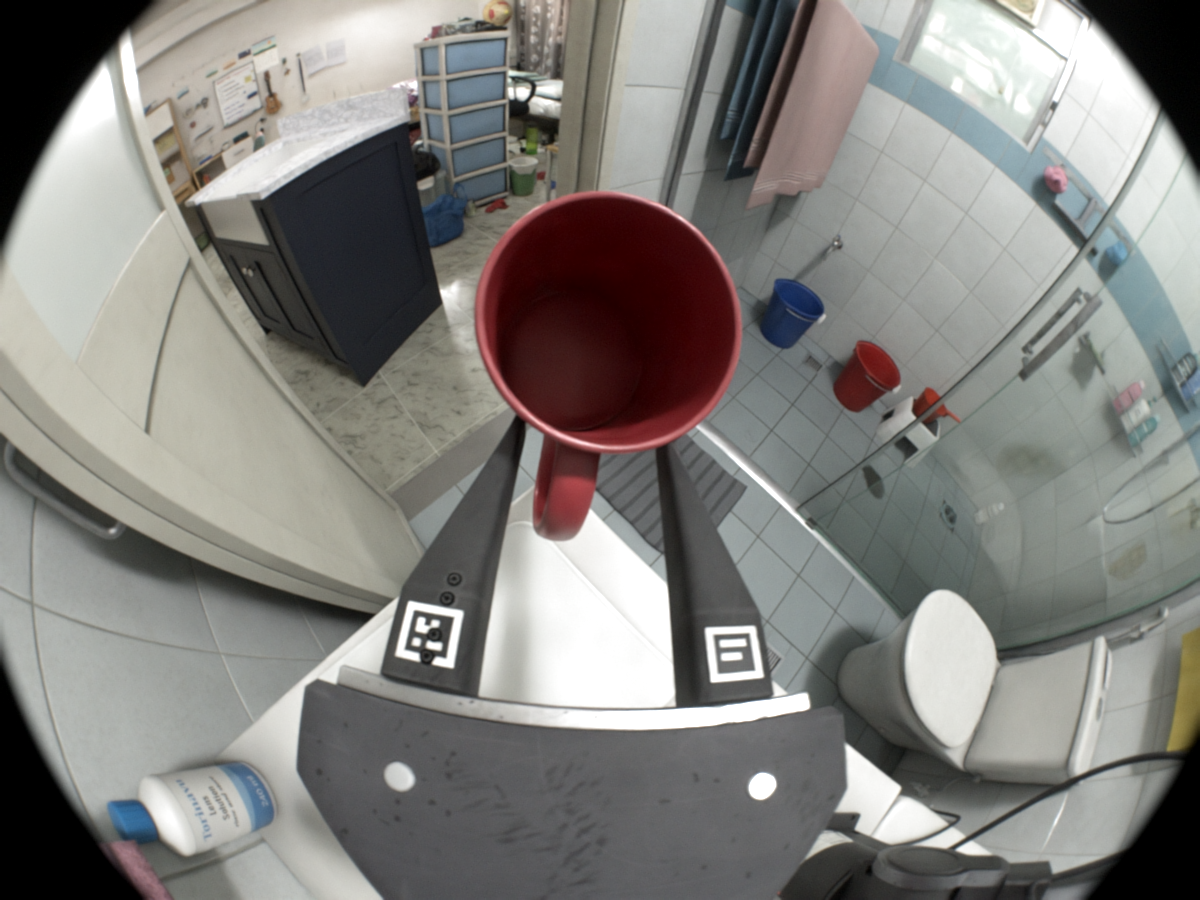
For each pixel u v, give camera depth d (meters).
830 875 0.094
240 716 0.181
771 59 0.503
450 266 1.632
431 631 0.068
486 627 0.084
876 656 0.787
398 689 0.062
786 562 1.143
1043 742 0.275
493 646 0.212
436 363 1.337
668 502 0.114
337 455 0.668
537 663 0.211
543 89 2.126
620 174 0.686
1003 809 0.274
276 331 1.207
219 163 1.422
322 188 0.660
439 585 0.077
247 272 0.819
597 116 0.528
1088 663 0.283
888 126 0.777
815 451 1.374
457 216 1.660
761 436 1.368
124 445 0.090
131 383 0.104
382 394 1.242
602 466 1.213
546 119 2.290
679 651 0.085
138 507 0.104
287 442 0.421
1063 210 0.414
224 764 0.100
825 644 1.018
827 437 1.418
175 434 0.159
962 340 1.085
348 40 1.439
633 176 0.717
